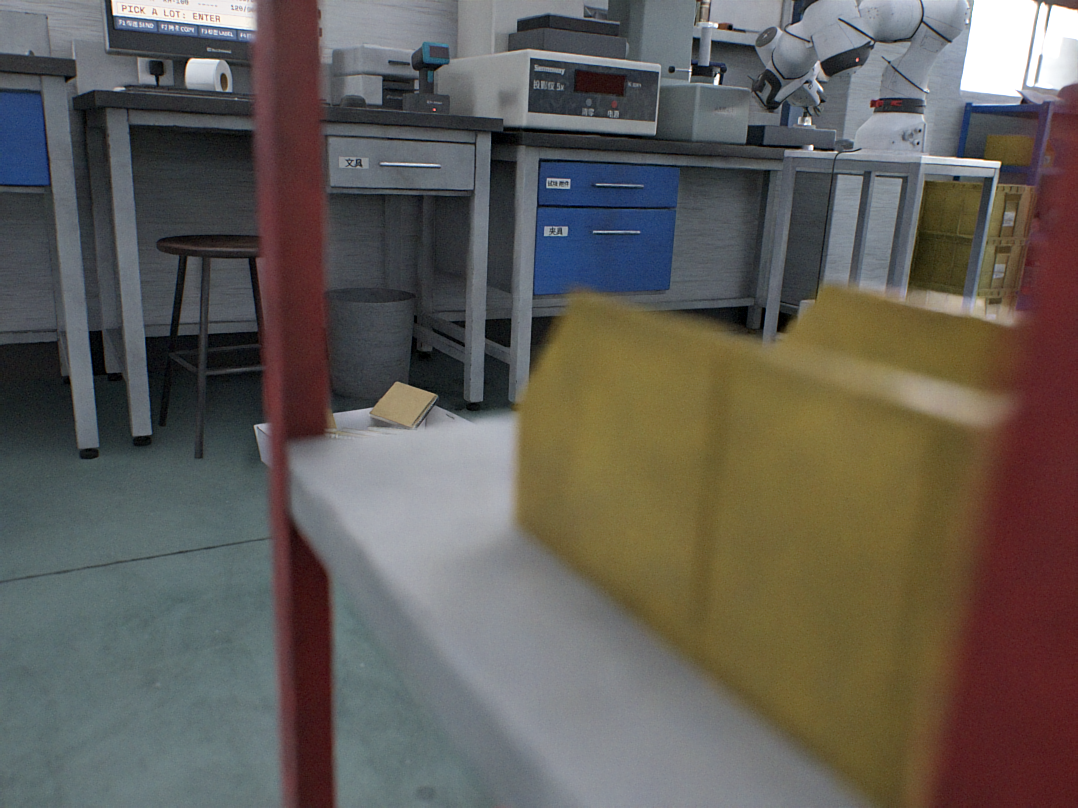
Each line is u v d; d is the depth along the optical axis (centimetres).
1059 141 11.9
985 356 37.9
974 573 13.6
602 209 238.8
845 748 27.1
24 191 174.6
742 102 256.7
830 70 207.3
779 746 29.1
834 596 26.9
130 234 188.5
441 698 34.6
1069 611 12.4
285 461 52.3
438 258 285.9
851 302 43.8
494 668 32.6
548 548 42.1
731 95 254.2
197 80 215.6
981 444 22.3
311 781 63.2
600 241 241.1
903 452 24.2
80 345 184.8
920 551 23.8
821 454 26.8
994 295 373.9
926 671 24.3
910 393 23.6
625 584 36.7
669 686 32.1
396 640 38.6
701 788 27.0
